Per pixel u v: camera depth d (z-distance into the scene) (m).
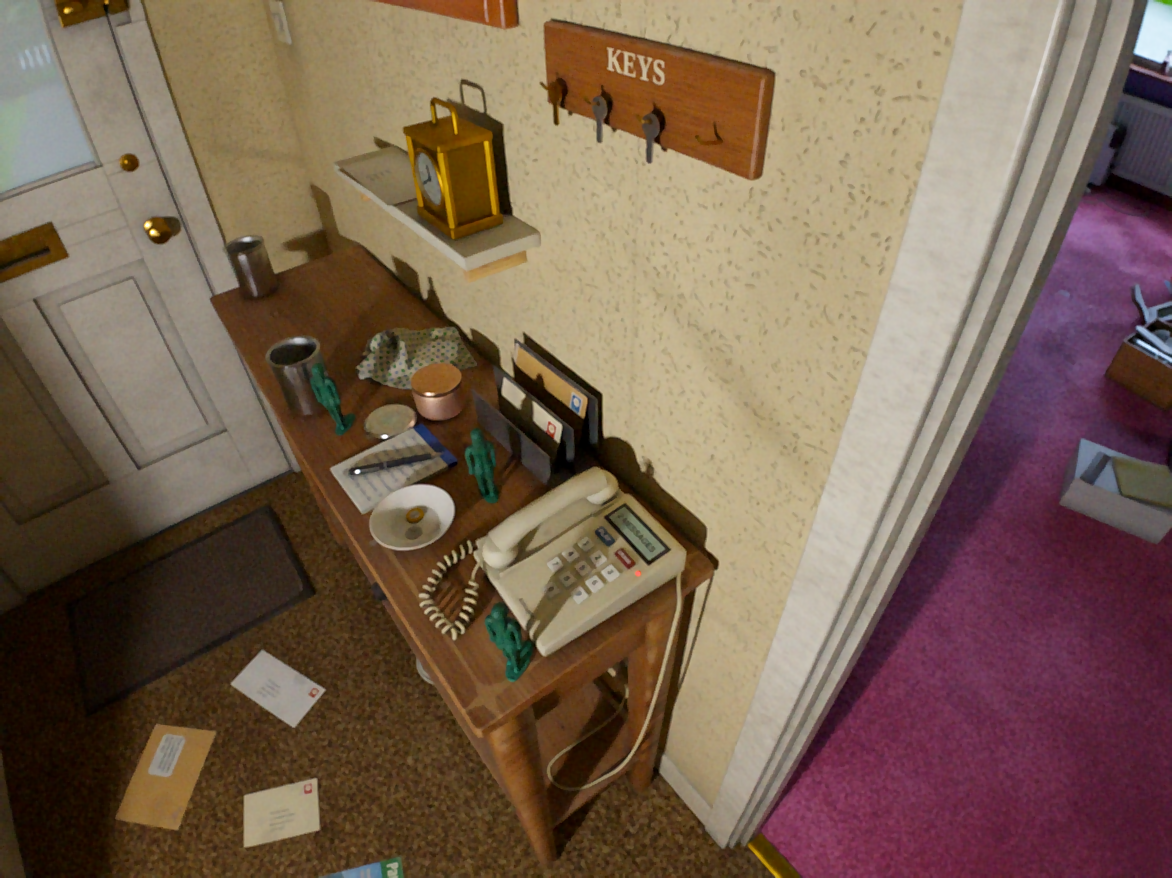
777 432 0.621
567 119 0.668
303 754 1.408
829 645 0.702
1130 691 1.445
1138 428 2.129
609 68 0.565
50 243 1.318
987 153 0.348
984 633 1.589
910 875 1.200
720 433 0.694
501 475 0.921
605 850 1.262
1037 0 0.290
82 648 1.583
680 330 0.673
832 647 0.699
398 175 0.960
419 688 1.526
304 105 1.384
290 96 1.444
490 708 0.674
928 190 0.387
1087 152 0.340
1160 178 3.429
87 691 1.494
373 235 1.373
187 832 1.273
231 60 1.352
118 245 1.416
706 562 0.804
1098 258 3.043
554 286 0.844
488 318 1.066
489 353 1.130
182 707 1.483
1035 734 1.391
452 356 1.126
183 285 1.560
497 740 0.750
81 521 1.702
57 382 1.482
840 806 1.308
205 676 1.544
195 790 1.340
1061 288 2.821
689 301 0.641
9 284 1.306
